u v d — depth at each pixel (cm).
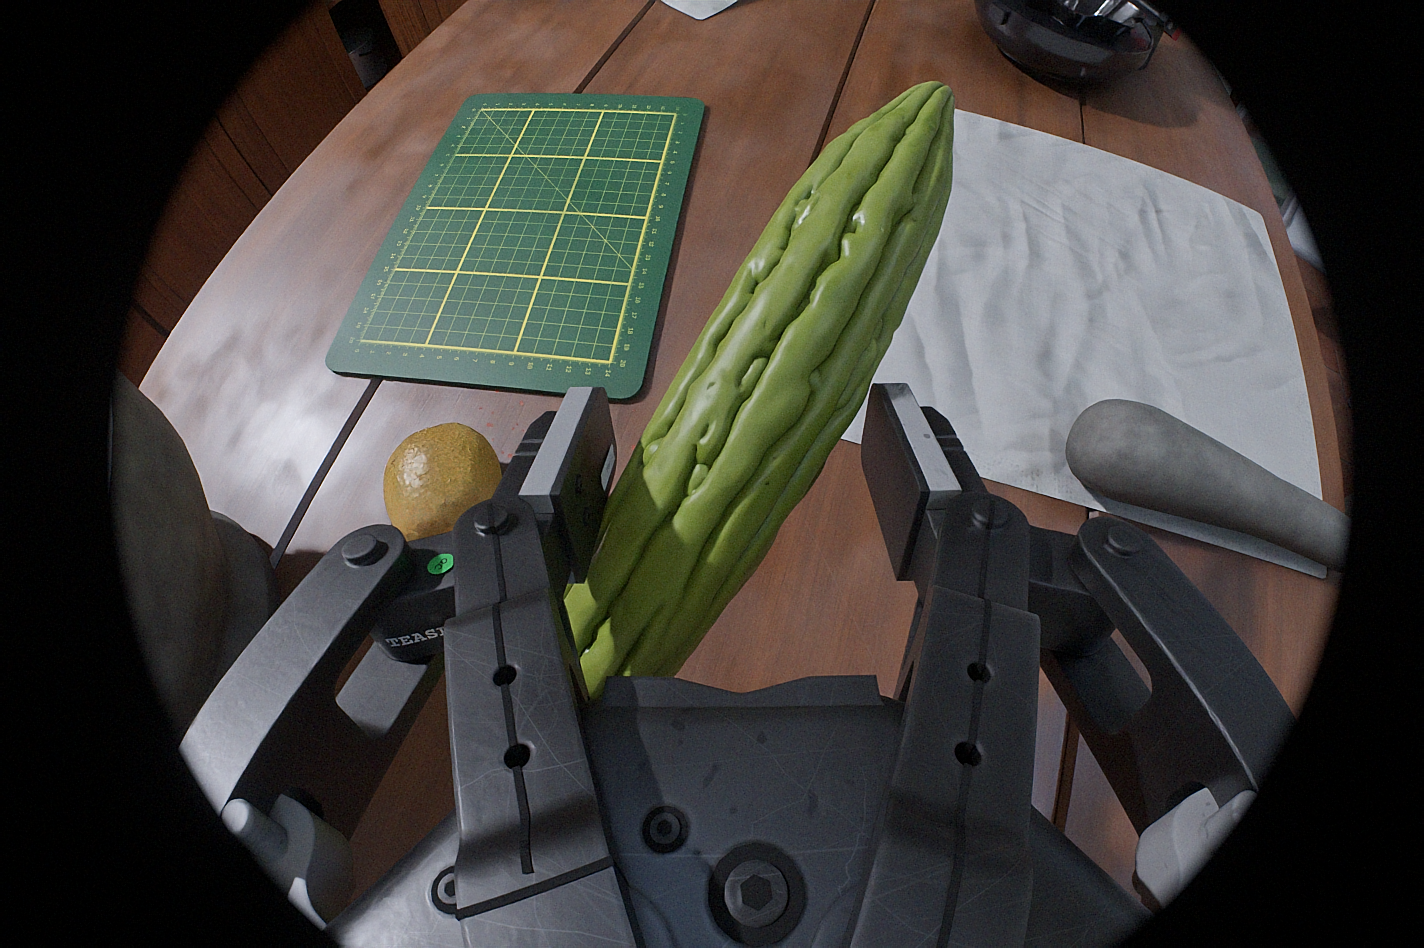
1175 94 38.7
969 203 31.8
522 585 6.9
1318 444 25.6
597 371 26.6
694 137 33.6
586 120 34.4
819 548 23.5
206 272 108.7
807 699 5.8
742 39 39.1
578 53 38.4
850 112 35.3
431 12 122.4
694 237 30.6
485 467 21.6
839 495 24.5
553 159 32.8
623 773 5.1
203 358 27.6
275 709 5.4
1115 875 18.1
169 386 26.9
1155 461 20.5
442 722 20.6
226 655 18.7
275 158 116.8
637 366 26.7
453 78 37.6
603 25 40.1
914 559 9.2
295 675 5.8
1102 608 6.9
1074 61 33.9
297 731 5.6
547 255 29.6
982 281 29.3
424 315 28.0
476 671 5.4
